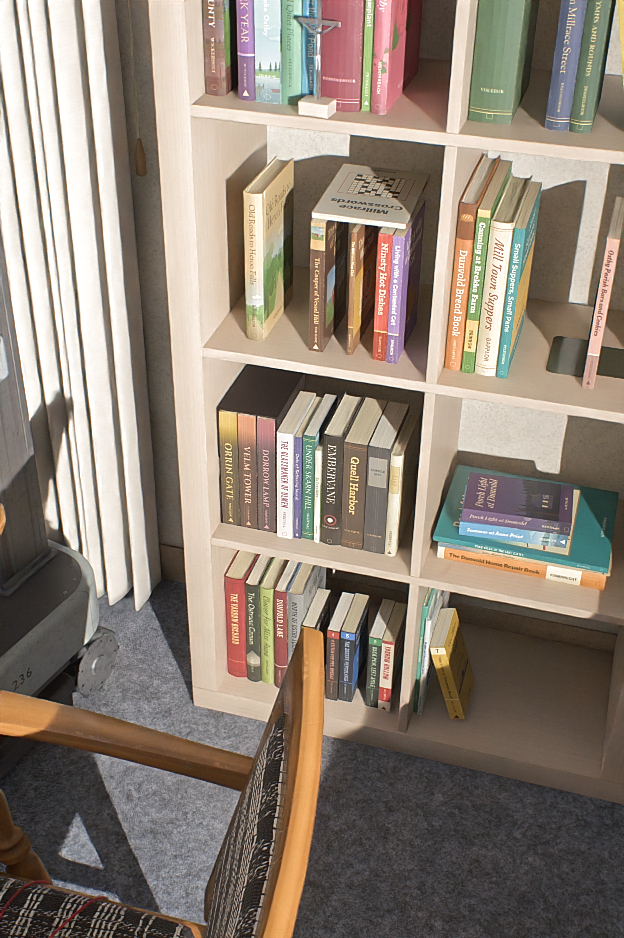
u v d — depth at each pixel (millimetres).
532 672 2208
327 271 1674
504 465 2107
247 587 2047
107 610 2404
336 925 1816
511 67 1448
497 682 2184
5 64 1787
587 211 1807
